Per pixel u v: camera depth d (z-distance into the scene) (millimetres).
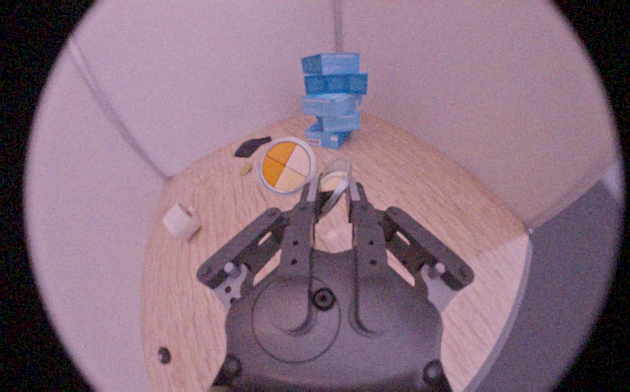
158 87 241
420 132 444
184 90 316
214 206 334
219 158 500
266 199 333
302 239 57
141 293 161
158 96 260
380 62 402
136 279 168
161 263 224
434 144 416
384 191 317
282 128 589
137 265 192
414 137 470
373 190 322
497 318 102
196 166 496
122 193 208
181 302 173
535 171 137
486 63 138
